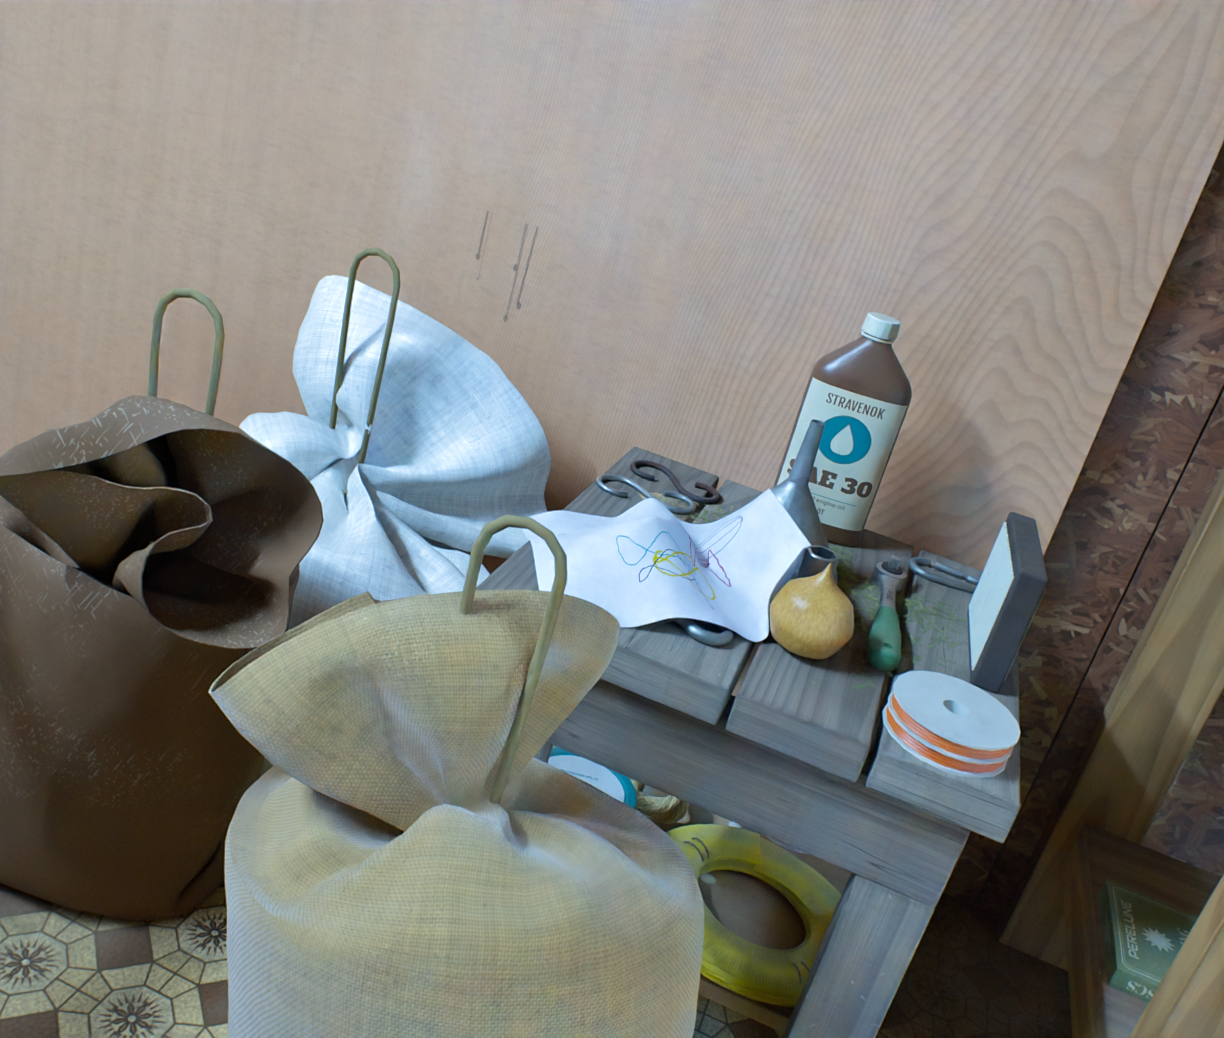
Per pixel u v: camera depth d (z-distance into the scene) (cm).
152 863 107.7
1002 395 120.2
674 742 91.5
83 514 89.3
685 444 132.5
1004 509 123.1
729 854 116.5
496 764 75.5
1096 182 112.3
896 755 83.6
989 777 83.9
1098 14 108.6
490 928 66.7
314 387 125.3
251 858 73.9
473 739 70.4
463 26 127.9
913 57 114.5
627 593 93.5
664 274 128.1
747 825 91.6
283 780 82.2
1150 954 107.6
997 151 114.3
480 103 129.6
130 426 84.5
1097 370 116.7
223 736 102.8
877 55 115.5
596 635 75.6
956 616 108.5
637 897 72.7
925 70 114.5
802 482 104.2
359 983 67.2
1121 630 127.1
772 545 102.9
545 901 68.4
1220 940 79.6
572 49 124.8
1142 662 122.3
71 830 102.9
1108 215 112.7
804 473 103.9
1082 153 112.0
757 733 86.5
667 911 73.8
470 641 69.4
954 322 119.8
